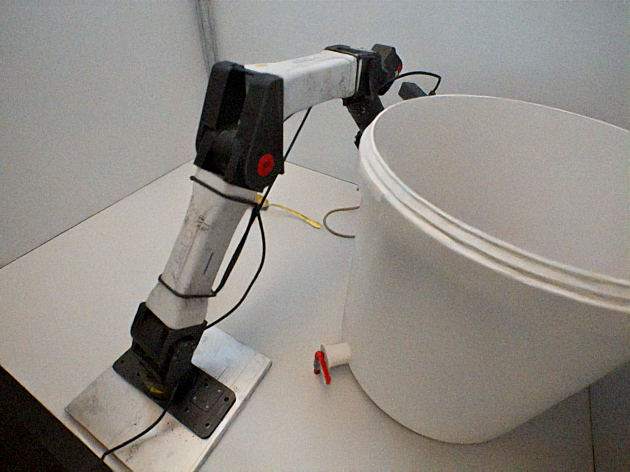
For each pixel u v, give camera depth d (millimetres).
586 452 470
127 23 733
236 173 366
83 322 599
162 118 899
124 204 862
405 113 452
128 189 886
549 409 512
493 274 235
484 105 482
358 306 442
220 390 491
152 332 414
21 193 673
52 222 746
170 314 401
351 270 472
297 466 446
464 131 508
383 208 297
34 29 598
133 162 870
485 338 290
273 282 683
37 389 510
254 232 797
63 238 760
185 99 943
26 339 571
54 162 705
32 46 605
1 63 576
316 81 420
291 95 389
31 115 641
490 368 313
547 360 283
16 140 634
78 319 604
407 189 275
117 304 631
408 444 470
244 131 352
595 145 441
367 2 686
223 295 654
